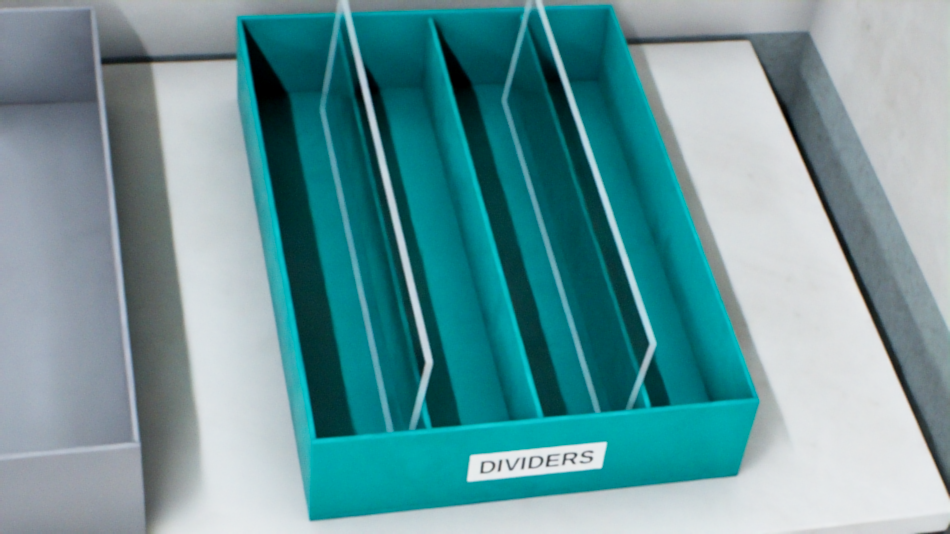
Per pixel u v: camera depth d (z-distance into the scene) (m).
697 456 0.997
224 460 0.974
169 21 1.155
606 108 1.199
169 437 0.978
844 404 1.068
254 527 0.949
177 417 0.987
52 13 1.075
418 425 0.954
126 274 1.048
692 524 0.994
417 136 1.154
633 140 1.148
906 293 1.174
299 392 0.947
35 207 1.064
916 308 1.162
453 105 1.094
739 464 1.013
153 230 1.073
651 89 1.225
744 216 1.159
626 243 1.121
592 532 0.980
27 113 1.113
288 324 0.971
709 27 1.268
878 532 1.026
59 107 1.121
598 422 0.954
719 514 1.002
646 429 0.969
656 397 1.044
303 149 1.130
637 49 1.250
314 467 0.924
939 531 1.043
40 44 1.089
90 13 1.082
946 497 1.035
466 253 1.091
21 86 1.108
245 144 1.127
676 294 1.090
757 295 1.115
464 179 1.078
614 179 1.156
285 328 0.988
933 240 1.131
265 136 1.133
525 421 0.941
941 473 1.147
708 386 1.048
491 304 1.035
